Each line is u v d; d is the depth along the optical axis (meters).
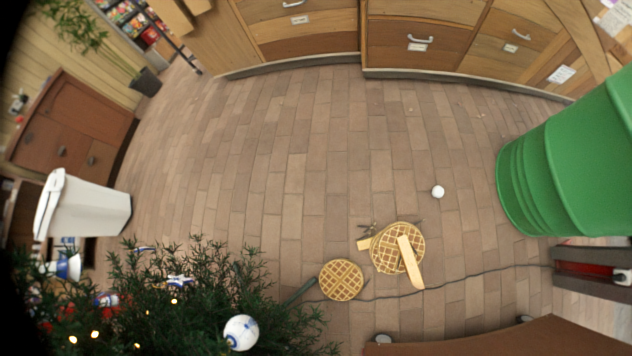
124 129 0.799
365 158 0.742
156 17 0.967
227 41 0.673
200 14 0.483
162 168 0.763
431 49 0.663
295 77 0.964
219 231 0.625
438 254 0.579
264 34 0.689
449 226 0.617
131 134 0.897
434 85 0.906
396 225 0.516
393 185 0.696
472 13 0.458
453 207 0.645
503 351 0.243
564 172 0.328
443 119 0.811
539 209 0.434
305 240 0.618
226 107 0.909
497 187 0.656
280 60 0.876
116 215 0.504
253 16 0.581
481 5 0.417
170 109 0.977
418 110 0.835
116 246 0.531
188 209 0.662
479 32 0.531
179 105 0.980
